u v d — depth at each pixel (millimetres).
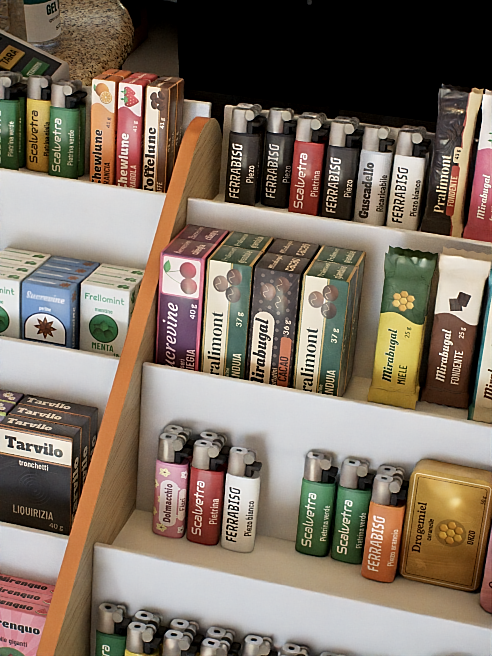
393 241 1004
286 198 1100
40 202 1069
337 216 1077
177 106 1089
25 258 1071
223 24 3538
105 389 1008
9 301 1035
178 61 3780
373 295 1025
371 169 1056
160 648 950
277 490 1002
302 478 981
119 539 1001
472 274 971
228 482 978
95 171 1104
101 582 958
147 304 991
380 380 997
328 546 996
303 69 3551
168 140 1080
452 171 1034
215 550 996
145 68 3745
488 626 892
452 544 957
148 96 1068
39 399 1020
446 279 973
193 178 1044
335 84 3678
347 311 967
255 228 1029
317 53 3513
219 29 3549
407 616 902
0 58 1731
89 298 1034
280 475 996
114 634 957
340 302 960
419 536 961
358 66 3503
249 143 1075
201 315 994
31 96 1126
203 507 989
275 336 983
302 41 3505
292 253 997
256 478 973
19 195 1072
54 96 1105
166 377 990
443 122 1022
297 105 3688
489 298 953
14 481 994
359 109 3576
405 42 3428
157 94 1065
